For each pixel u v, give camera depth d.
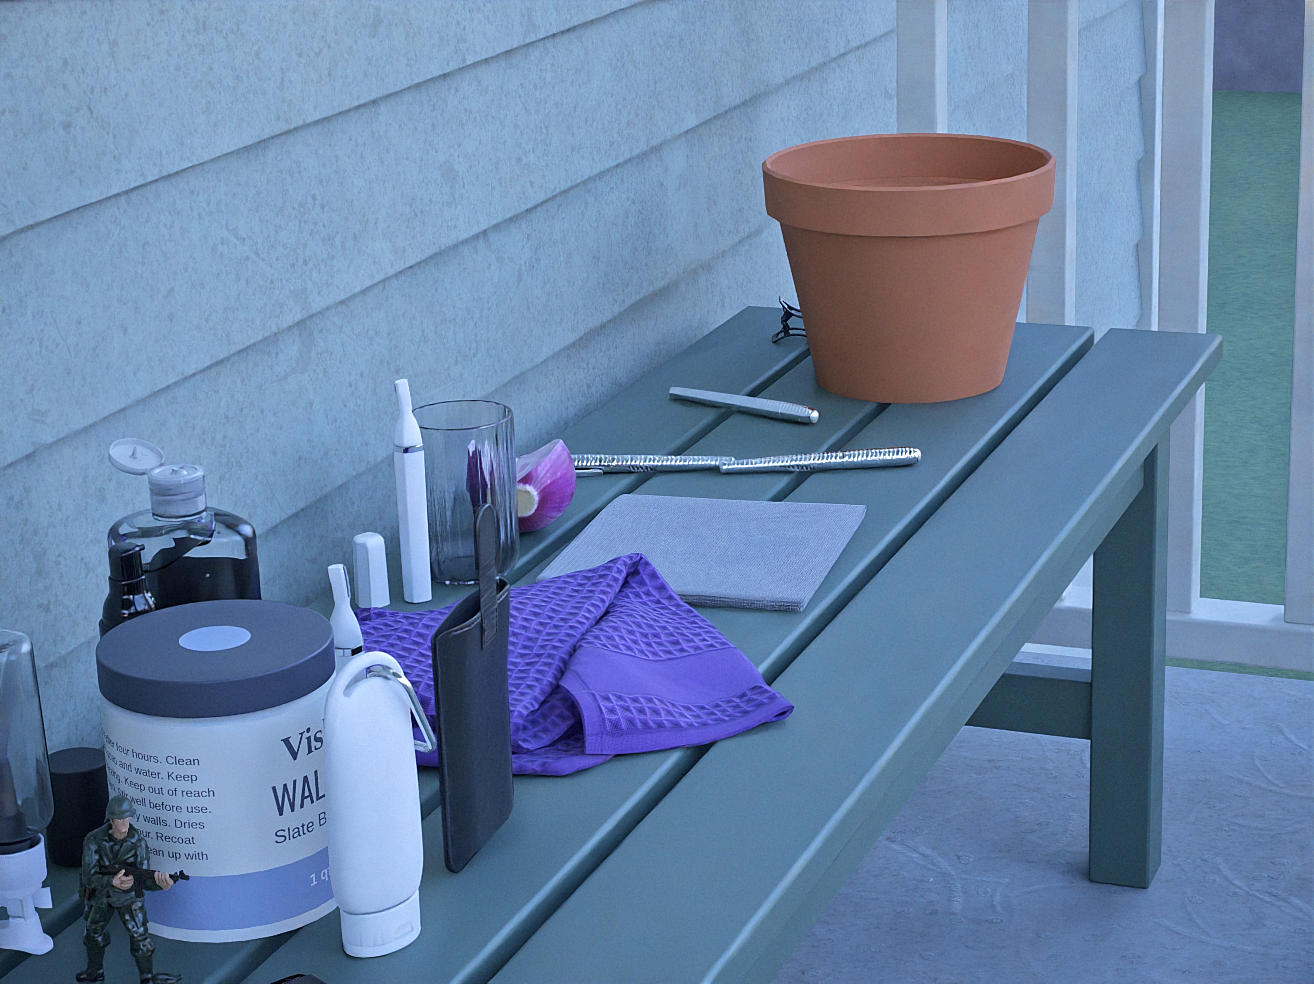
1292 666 2.463
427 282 1.873
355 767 1.203
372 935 1.229
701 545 1.742
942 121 2.469
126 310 1.526
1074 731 2.262
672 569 1.697
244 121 1.620
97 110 1.483
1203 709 2.630
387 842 1.219
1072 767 2.510
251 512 1.665
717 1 2.332
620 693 1.457
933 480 1.871
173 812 1.236
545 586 1.578
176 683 1.216
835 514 1.784
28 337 1.443
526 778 1.416
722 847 1.330
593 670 1.465
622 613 1.554
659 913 1.265
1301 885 2.267
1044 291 2.459
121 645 1.261
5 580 1.441
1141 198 3.927
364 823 1.210
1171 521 2.478
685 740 1.448
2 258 1.423
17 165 1.418
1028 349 2.187
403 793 1.223
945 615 1.622
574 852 1.330
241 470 1.654
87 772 1.321
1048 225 2.441
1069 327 2.248
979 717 2.290
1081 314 3.654
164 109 1.543
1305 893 2.253
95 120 1.482
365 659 1.207
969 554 1.724
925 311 2.015
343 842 1.211
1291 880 2.277
